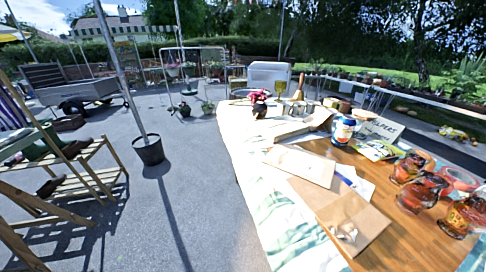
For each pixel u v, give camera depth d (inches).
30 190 42.80
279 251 10.38
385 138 21.39
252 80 78.31
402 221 10.52
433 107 148.83
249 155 18.79
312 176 14.91
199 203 43.80
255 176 16.00
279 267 9.92
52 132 30.45
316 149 19.92
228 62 238.14
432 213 10.90
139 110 119.16
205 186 49.80
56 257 27.46
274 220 11.80
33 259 19.36
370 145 18.63
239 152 20.98
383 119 22.01
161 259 30.07
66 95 95.44
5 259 24.95
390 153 16.89
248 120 28.30
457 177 14.57
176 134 81.98
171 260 30.08
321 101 126.56
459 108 53.04
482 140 82.38
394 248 8.85
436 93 63.59
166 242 33.38
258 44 339.14
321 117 23.22
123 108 124.92
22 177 47.72
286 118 26.32
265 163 17.21
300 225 10.81
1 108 20.34
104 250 30.30
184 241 33.92
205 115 107.98
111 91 121.13
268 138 21.81
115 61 38.93
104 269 27.07
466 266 7.36
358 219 10.78
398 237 9.47
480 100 47.48
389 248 8.89
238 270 29.10
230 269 29.23
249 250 32.72
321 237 9.95
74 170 31.37
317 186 13.87
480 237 8.76
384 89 82.98
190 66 98.63
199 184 50.49
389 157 16.93
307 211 11.77
